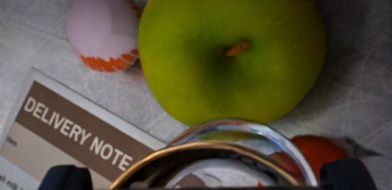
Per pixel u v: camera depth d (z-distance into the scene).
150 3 0.294
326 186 0.156
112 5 0.353
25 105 0.413
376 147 0.332
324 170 0.159
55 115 0.404
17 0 0.428
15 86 0.420
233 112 0.283
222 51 0.289
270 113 0.288
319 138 0.320
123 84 0.391
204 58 0.279
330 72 0.346
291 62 0.276
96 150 0.390
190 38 0.276
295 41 0.274
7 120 0.417
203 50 0.279
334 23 0.348
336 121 0.341
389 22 0.338
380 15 0.340
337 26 0.348
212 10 0.272
